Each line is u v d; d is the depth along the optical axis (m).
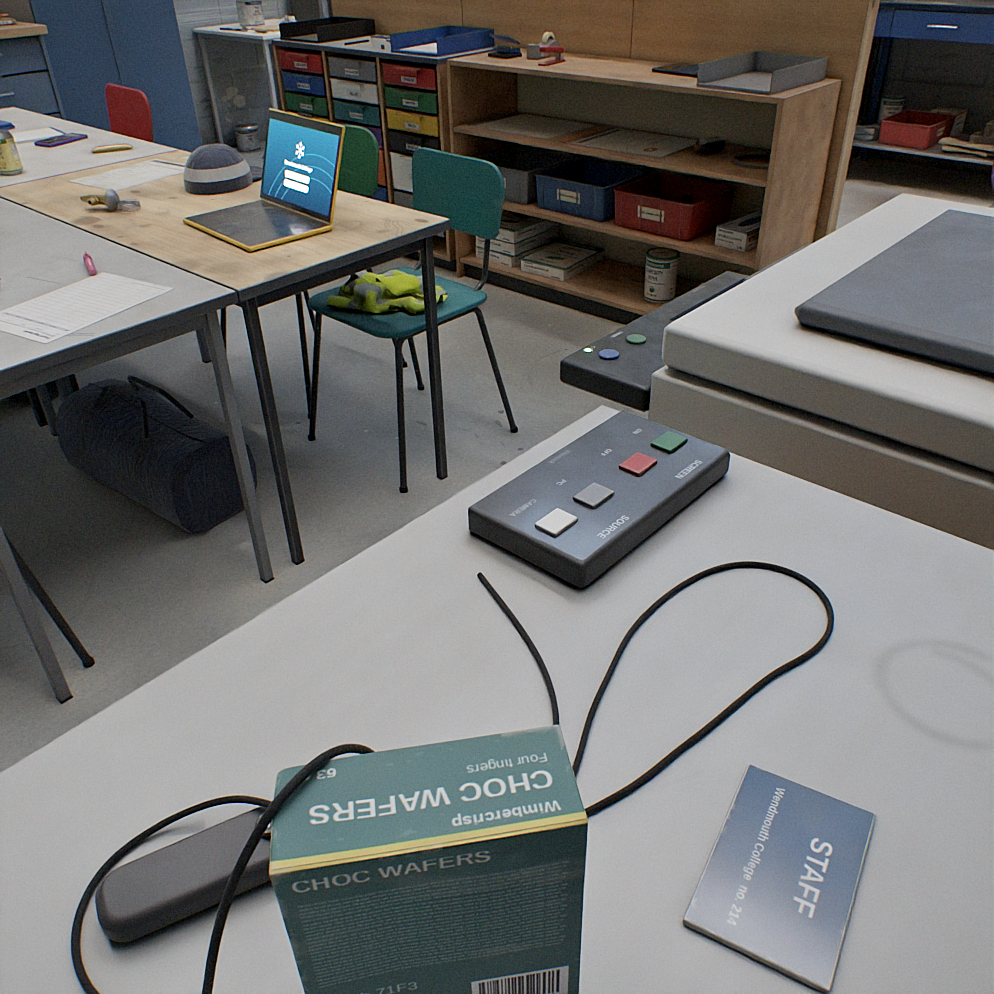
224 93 5.840
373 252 1.963
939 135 4.764
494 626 0.520
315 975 0.301
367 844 0.275
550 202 3.393
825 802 0.410
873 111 5.217
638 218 3.157
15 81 4.389
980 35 4.251
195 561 2.211
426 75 3.480
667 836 0.401
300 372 3.098
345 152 2.808
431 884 0.283
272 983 0.350
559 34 3.450
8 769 0.440
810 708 0.462
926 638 0.504
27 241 2.029
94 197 2.197
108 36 4.770
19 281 1.809
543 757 0.301
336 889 0.276
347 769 0.298
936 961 0.352
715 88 2.734
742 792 0.415
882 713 0.458
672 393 0.845
